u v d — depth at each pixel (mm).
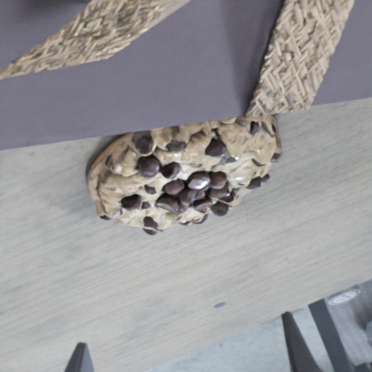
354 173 463
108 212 380
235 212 459
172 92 234
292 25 221
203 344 640
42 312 495
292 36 225
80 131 236
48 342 539
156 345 608
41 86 214
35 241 417
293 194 462
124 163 356
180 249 478
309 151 424
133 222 392
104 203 377
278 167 429
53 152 355
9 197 374
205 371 4002
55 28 197
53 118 227
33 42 199
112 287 495
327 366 4651
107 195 371
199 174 368
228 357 3921
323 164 442
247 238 494
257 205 460
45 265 443
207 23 213
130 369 638
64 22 196
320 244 538
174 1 189
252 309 605
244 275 543
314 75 247
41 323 508
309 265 564
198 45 219
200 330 610
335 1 218
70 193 388
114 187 365
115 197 371
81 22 176
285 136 404
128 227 435
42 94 217
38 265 441
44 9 191
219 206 402
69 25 174
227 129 355
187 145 352
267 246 514
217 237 480
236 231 481
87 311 514
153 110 239
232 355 3913
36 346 538
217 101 245
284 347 4065
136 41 210
